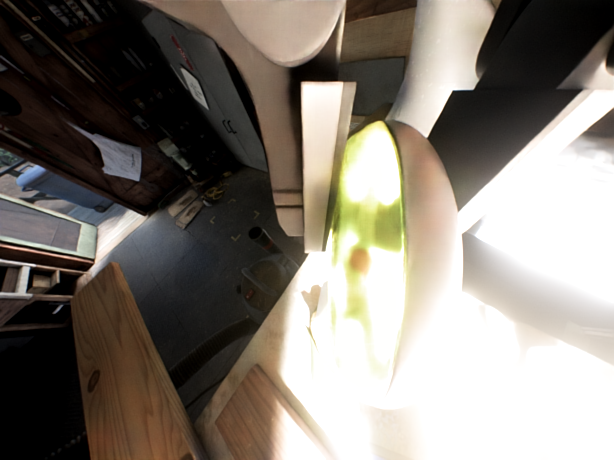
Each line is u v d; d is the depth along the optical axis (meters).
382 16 0.677
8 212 1.485
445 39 0.234
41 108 1.209
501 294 0.662
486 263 0.936
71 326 1.410
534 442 0.149
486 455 0.153
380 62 0.744
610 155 0.284
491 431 0.160
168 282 1.417
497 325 0.202
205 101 1.364
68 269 1.592
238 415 0.201
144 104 1.578
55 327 1.353
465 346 0.199
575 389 0.160
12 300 1.091
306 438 0.177
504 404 0.167
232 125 1.468
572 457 0.140
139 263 1.638
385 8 0.658
